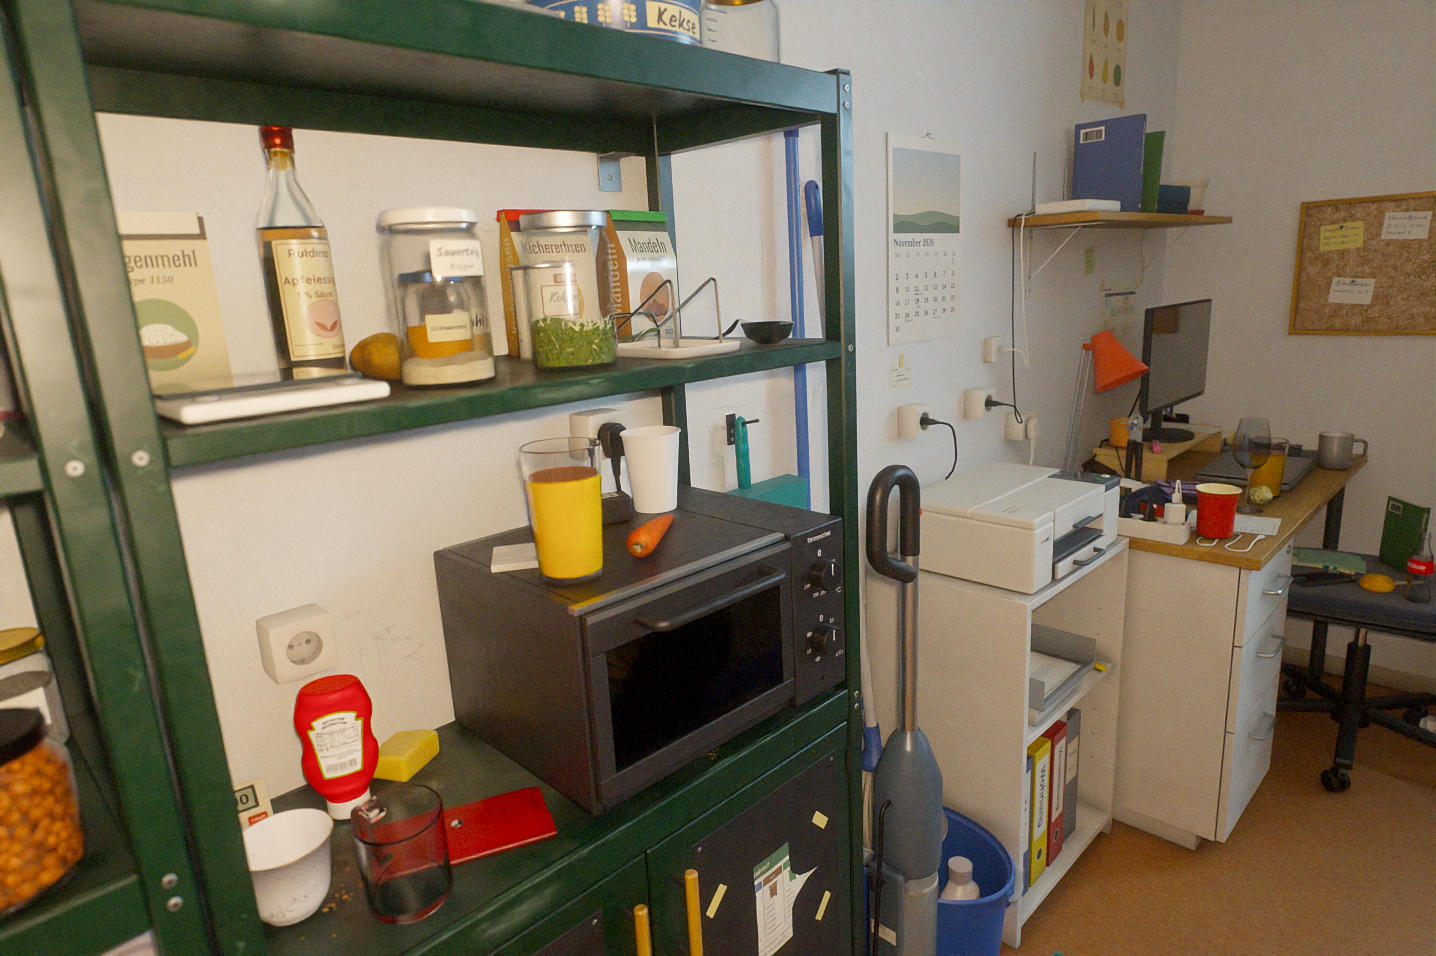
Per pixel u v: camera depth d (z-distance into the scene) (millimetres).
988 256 2025
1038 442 2349
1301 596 2169
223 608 932
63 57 496
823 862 1178
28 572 777
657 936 957
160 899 589
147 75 807
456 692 1085
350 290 986
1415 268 2412
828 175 1026
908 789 1256
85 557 534
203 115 843
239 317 908
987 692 1648
